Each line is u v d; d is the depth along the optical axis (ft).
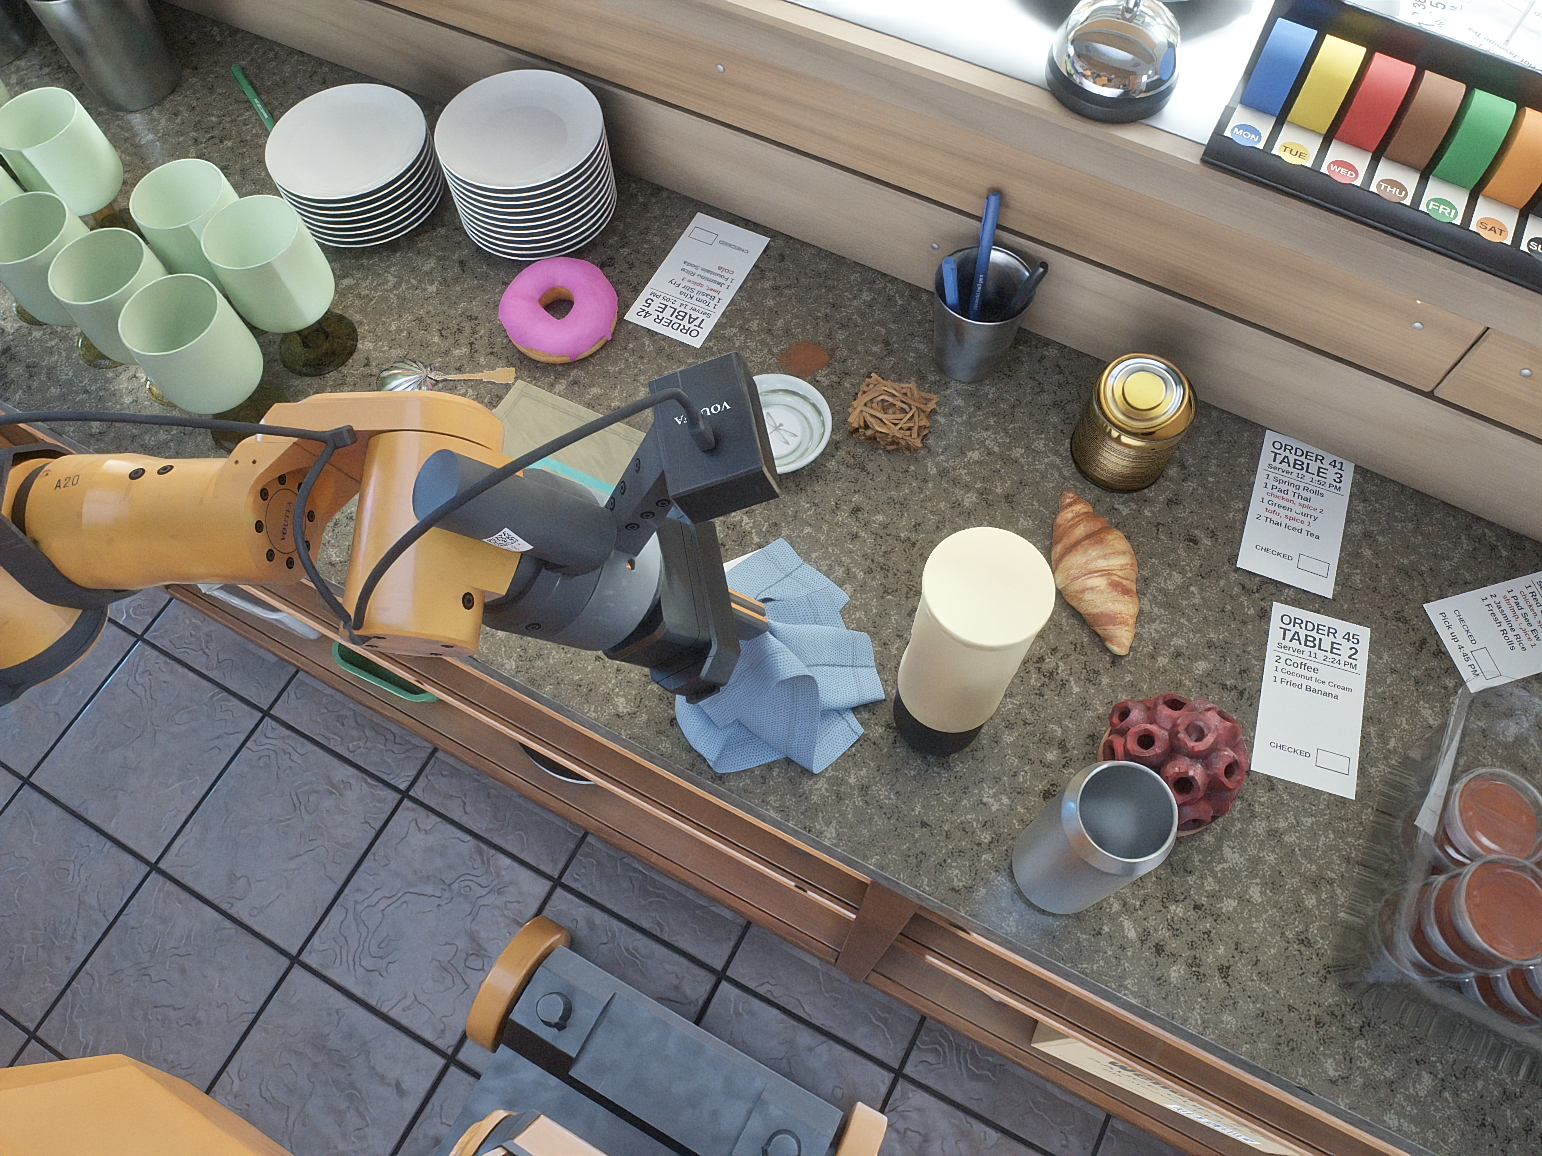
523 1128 3.175
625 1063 4.656
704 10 2.390
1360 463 2.837
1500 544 2.750
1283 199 2.088
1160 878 2.395
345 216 3.060
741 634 2.305
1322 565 2.717
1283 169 2.046
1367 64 2.060
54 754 5.938
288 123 3.119
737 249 3.199
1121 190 2.511
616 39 2.892
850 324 3.077
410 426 1.626
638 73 2.962
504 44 3.140
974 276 2.858
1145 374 2.557
